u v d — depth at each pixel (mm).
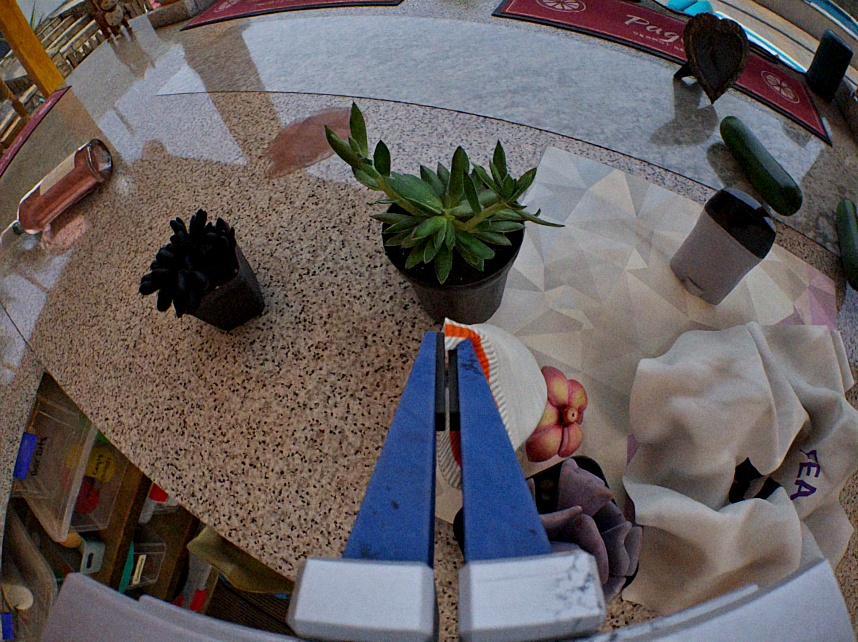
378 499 58
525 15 521
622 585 162
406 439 71
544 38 490
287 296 355
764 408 193
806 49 2139
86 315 383
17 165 664
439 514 268
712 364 222
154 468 301
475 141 407
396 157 409
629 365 295
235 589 1038
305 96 480
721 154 374
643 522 195
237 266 297
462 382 86
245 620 988
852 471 178
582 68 452
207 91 536
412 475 62
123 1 2753
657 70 447
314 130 444
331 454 295
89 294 395
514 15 525
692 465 215
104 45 930
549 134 403
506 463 63
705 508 177
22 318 406
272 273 367
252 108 489
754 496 209
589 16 516
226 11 712
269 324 346
